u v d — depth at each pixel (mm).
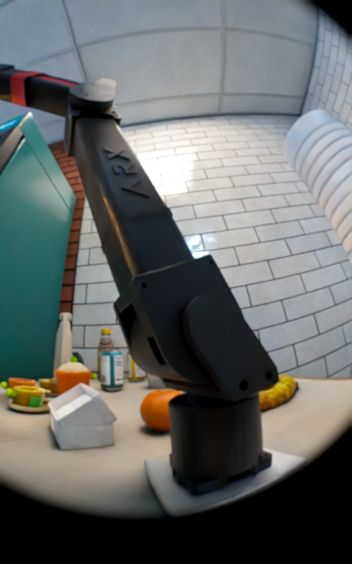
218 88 1485
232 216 1036
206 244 969
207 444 68
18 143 701
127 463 102
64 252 1007
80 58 1240
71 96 194
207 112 1691
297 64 1160
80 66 1291
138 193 148
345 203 93
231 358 81
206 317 91
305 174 131
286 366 588
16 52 1089
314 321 653
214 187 1175
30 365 567
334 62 843
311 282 751
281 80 1333
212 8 904
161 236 131
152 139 1588
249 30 1006
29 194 750
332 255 791
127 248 121
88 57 1242
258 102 1560
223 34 1074
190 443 72
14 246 626
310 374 535
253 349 87
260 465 54
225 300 100
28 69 1236
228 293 115
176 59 1289
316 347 589
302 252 843
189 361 85
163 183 1260
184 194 1179
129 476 82
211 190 1165
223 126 1580
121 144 182
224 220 1033
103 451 124
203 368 84
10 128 677
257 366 82
